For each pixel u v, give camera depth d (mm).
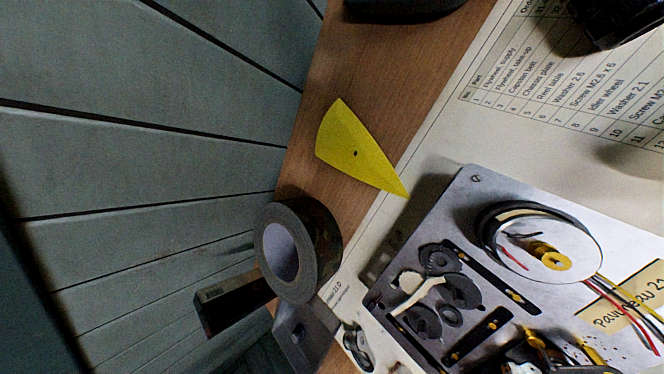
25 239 125
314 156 207
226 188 229
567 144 91
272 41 178
